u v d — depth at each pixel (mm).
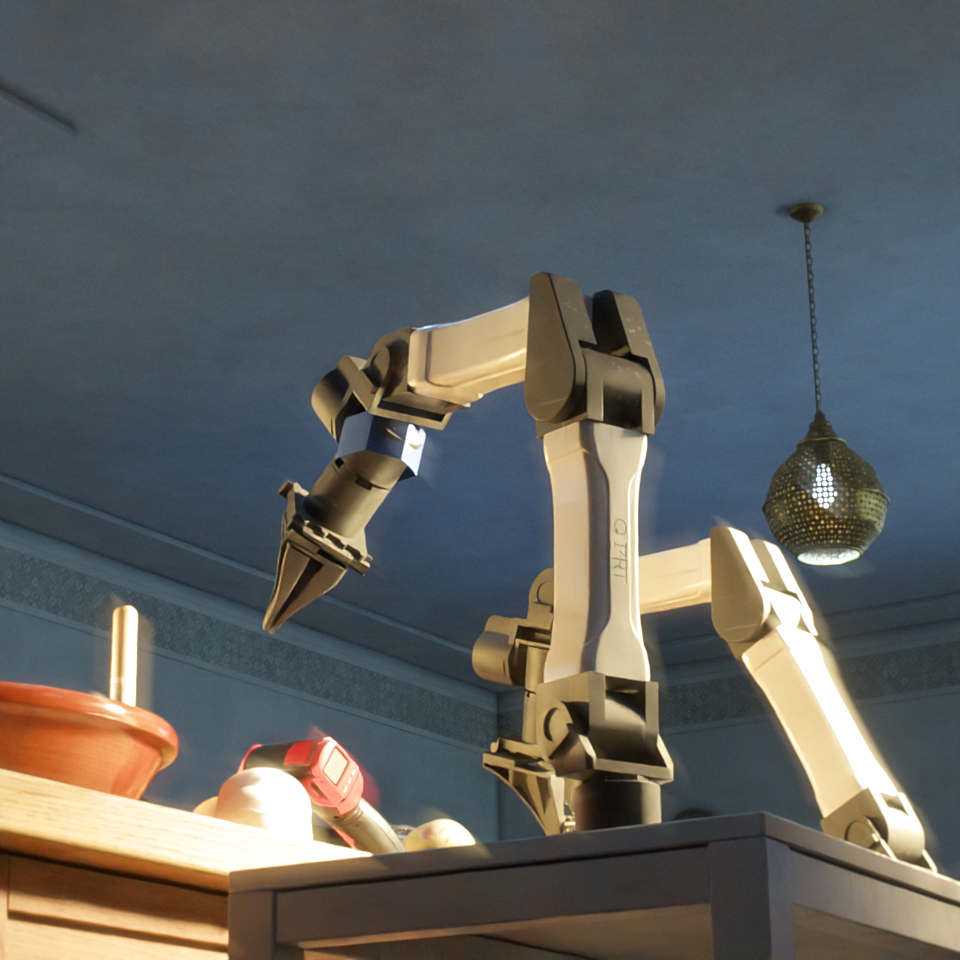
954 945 1683
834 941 1901
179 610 8786
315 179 5598
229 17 4858
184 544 8402
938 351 6723
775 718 9823
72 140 5382
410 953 1721
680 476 7774
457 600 9199
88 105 5220
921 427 7343
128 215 5774
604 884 1457
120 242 5927
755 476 7785
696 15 4876
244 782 1966
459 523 8236
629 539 1750
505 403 7086
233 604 9081
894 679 9574
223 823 1803
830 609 9411
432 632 9664
